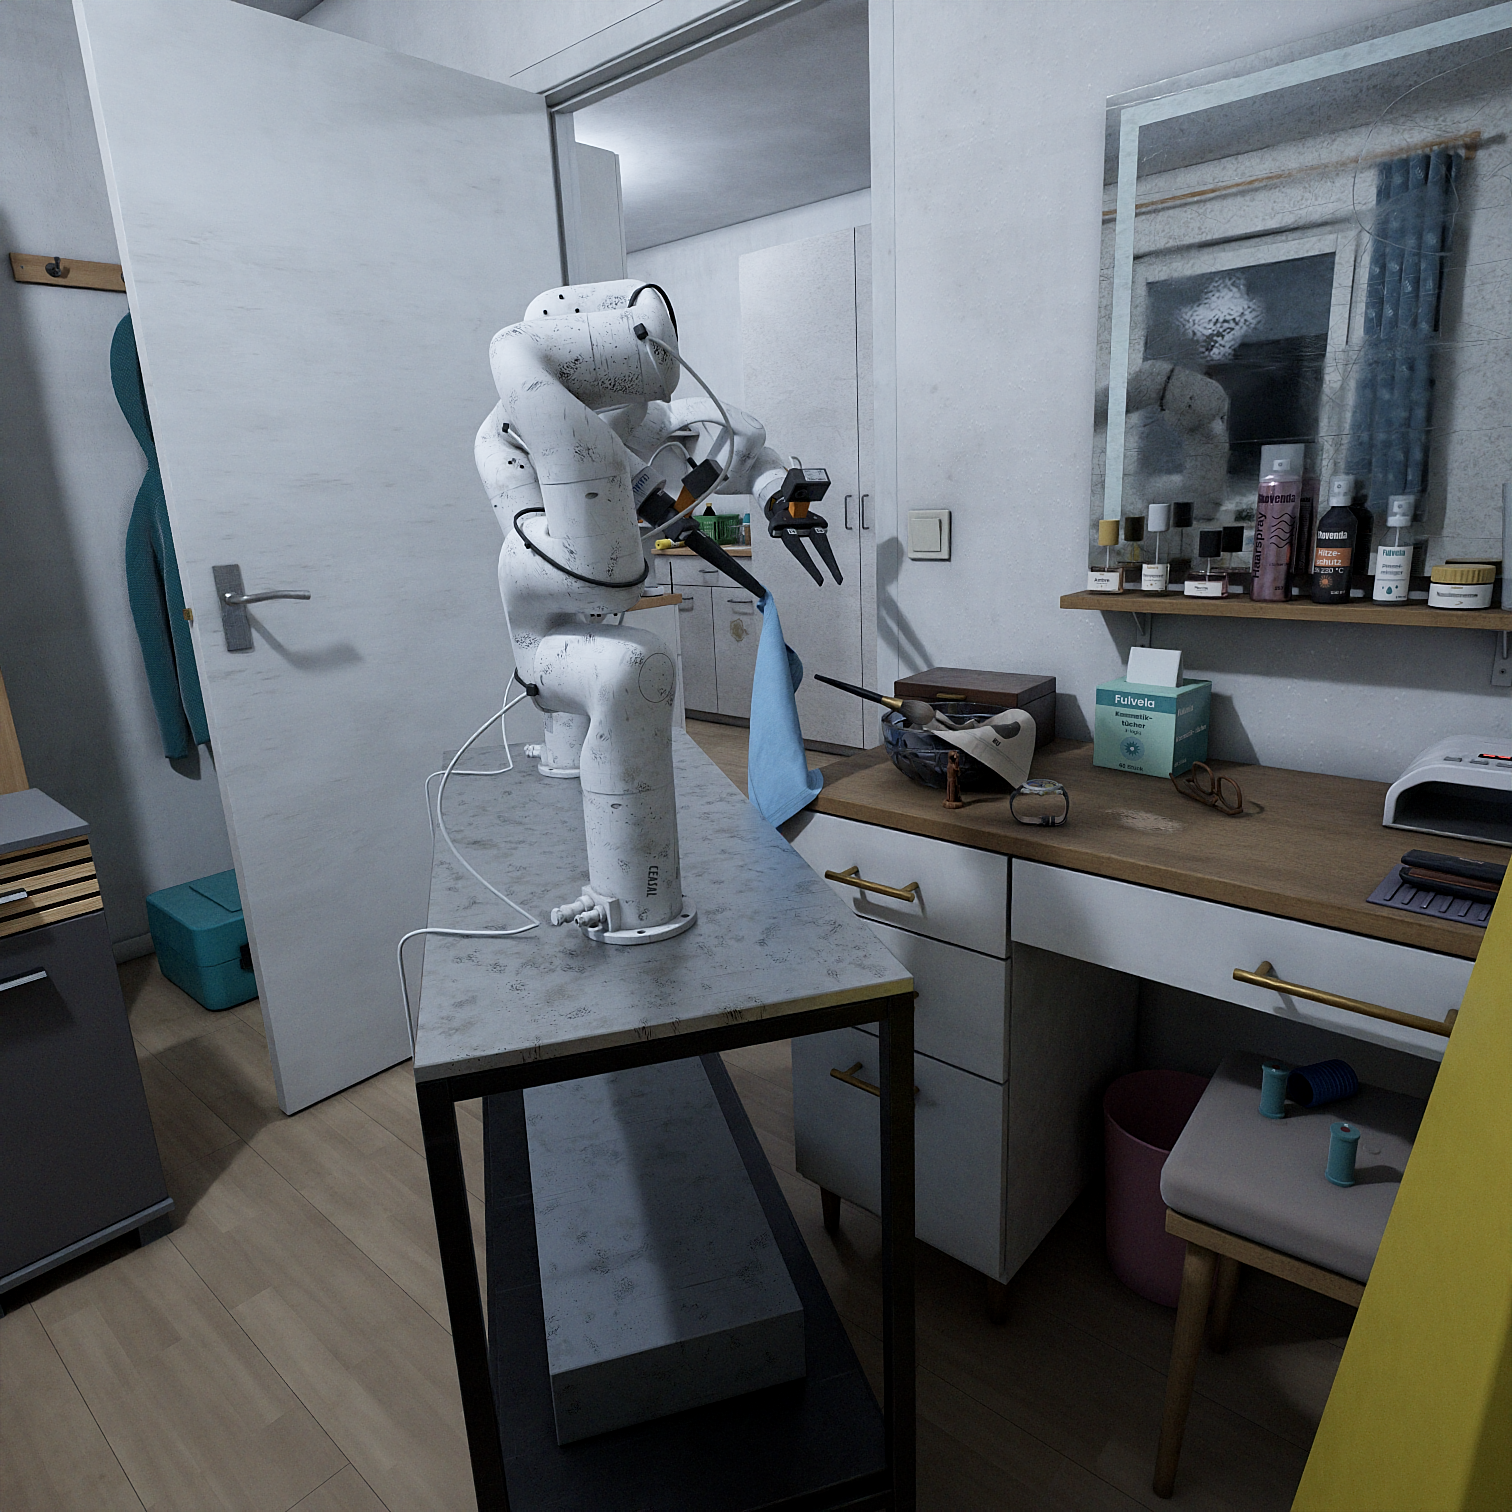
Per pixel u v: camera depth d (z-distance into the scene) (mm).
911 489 1717
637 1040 864
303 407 1824
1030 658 1639
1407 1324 641
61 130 2378
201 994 2423
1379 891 986
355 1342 1455
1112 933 1135
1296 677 1381
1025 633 1635
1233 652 1428
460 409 2057
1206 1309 1116
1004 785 1383
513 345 898
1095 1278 1510
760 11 1775
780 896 1118
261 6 2546
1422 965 933
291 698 1880
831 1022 914
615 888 1018
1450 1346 582
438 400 2018
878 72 1593
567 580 939
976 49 1483
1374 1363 683
